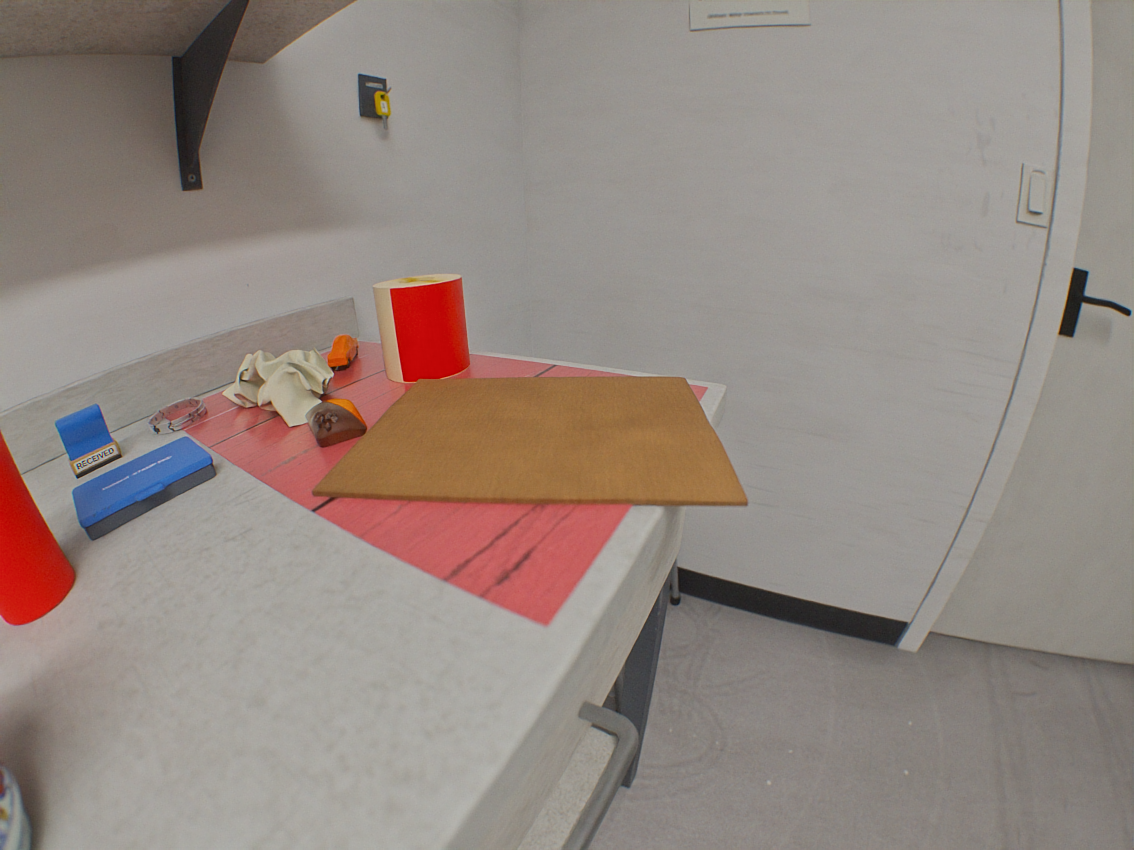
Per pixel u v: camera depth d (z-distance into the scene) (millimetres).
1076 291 598
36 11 146
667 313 1016
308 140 539
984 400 735
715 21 692
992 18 446
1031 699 757
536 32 859
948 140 594
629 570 216
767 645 1111
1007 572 873
